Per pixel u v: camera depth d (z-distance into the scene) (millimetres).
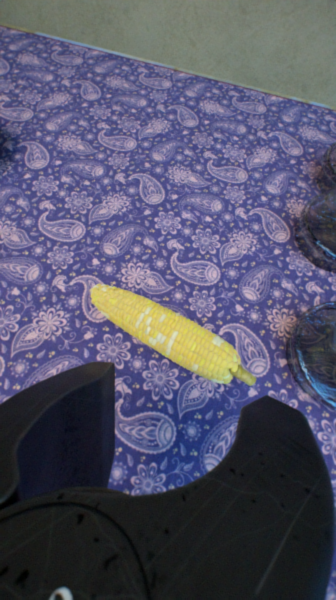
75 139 400
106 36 557
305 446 71
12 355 261
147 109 442
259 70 526
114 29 541
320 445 244
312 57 483
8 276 297
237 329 287
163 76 487
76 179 365
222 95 473
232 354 234
